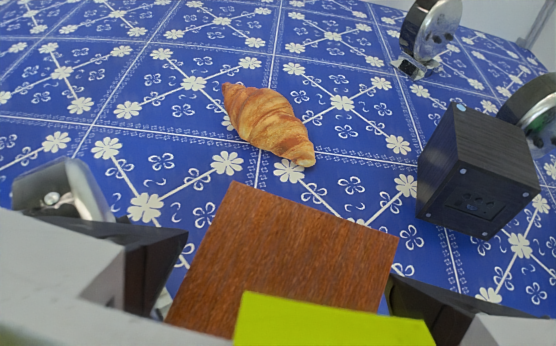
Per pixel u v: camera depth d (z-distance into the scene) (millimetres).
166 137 326
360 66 465
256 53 451
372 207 302
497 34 673
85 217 119
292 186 306
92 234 77
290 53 462
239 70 418
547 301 254
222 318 109
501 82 518
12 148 290
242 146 331
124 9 509
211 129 341
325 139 353
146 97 363
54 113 329
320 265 115
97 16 486
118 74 386
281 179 310
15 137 300
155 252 92
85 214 119
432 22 395
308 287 112
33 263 53
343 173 325
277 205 126
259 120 313
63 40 430
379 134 371
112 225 98
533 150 320
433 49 447
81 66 390
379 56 496
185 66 411
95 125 325
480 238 292
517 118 290
